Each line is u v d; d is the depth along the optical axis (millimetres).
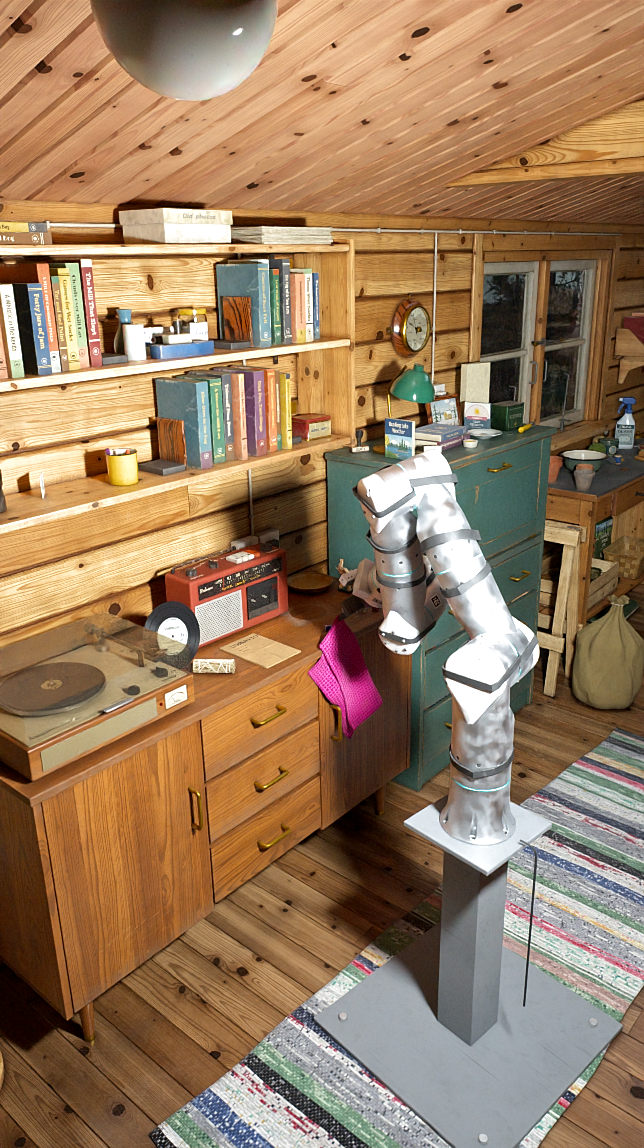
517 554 3110
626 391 4566
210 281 2282
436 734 2929
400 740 2696
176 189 2003
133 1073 1927
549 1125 1791
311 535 2828
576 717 3371
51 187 1797
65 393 2026
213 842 2135
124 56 790
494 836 1759
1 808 1783
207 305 2292
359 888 2479
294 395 2622
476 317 3277
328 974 2184
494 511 2903
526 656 1702
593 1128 1789
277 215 2392
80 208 1937
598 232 3923
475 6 1434
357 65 1556
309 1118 1814
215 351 2160
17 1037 2021
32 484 2011
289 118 1732
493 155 2360
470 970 1890
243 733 2113
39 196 1833
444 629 2817
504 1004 2067
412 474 1717
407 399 2588
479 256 3204
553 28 1600
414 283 2958
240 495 2539
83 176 1779
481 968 1898
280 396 2343
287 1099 1856
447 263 3080
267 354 2204
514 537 3048
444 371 3239
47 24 1177
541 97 1973
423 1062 1922
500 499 2917
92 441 2114
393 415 3030
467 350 3302
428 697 2833
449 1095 1845
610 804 2828
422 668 2763
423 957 2209
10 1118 1831
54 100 1408
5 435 1933
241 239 2167
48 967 1854
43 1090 1891
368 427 2955
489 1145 1740
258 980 2170
